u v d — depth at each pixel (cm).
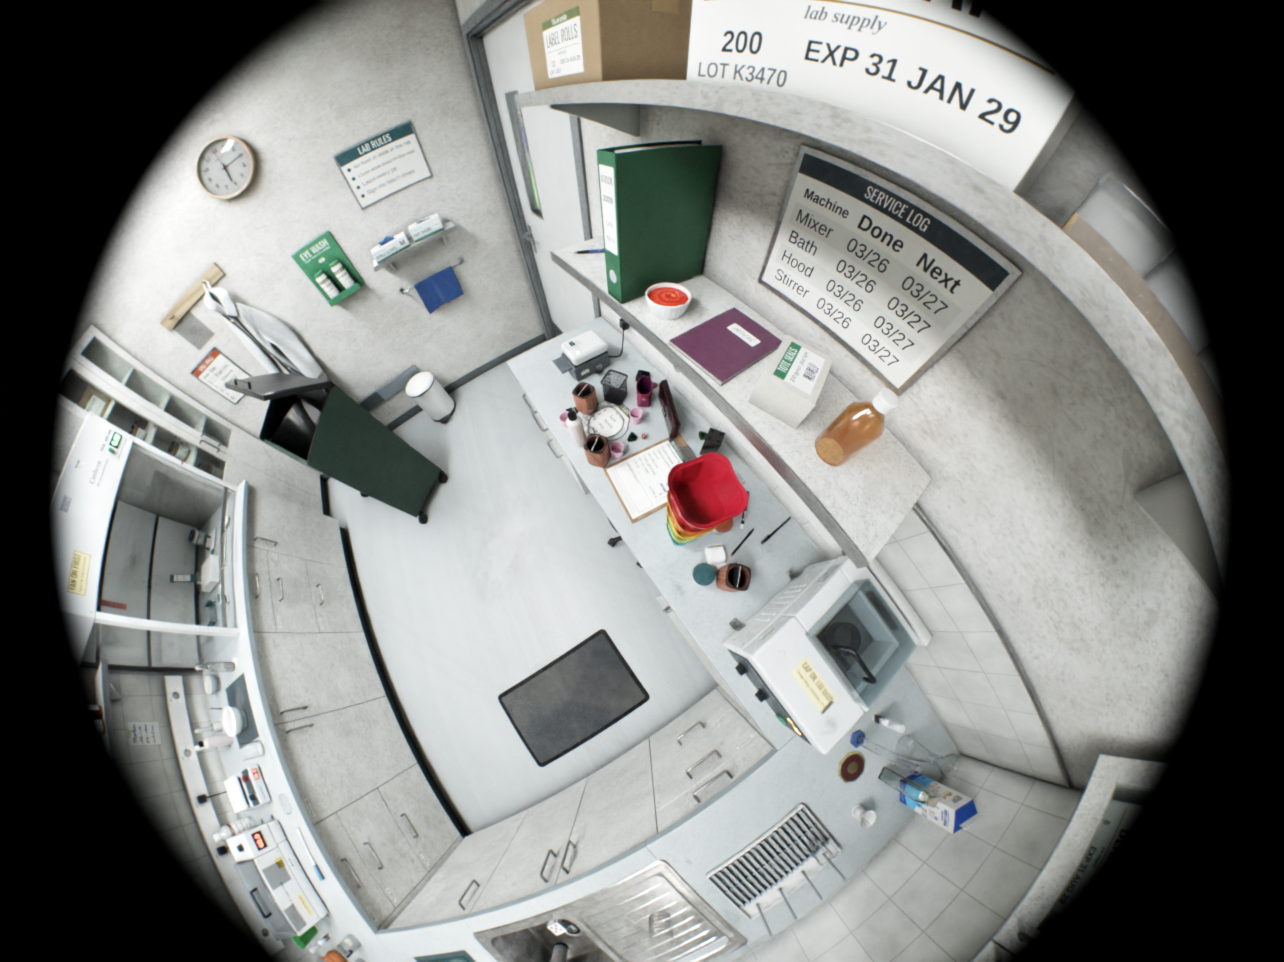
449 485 193.9
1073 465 20.2
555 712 141.6
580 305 155.6
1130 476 12.7
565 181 89.7
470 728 136.3
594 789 103.9
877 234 29.6
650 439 101.9
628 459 98.3
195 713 45.0
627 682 148.4
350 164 69.8
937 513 45.5
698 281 63.8
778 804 58.8
